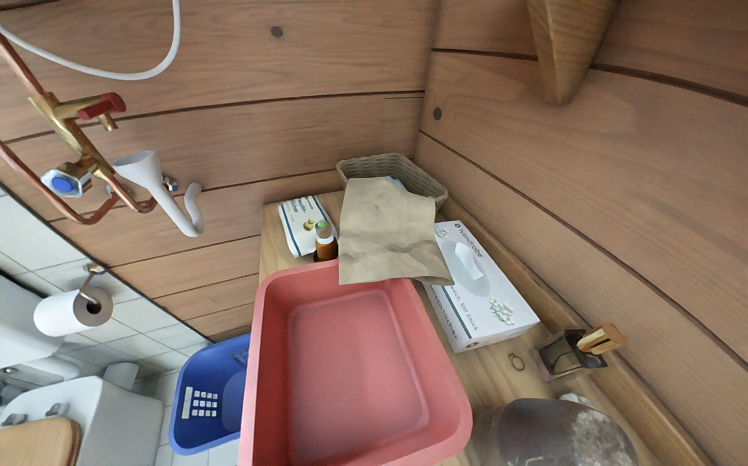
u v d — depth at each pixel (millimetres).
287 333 306
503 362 283
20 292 441
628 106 186
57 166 224
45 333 438
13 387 667
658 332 199
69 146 251
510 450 141
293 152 497
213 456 771
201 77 351
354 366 279
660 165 175
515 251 362
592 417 114
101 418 563
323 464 207
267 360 228
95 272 500
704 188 150
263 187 531
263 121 432
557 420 120
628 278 219
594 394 250
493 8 286
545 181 287
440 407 216
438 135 488
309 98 432
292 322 322
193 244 574
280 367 255
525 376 269
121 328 683
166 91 346
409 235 371
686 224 167
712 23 118
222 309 809
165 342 817
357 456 205
